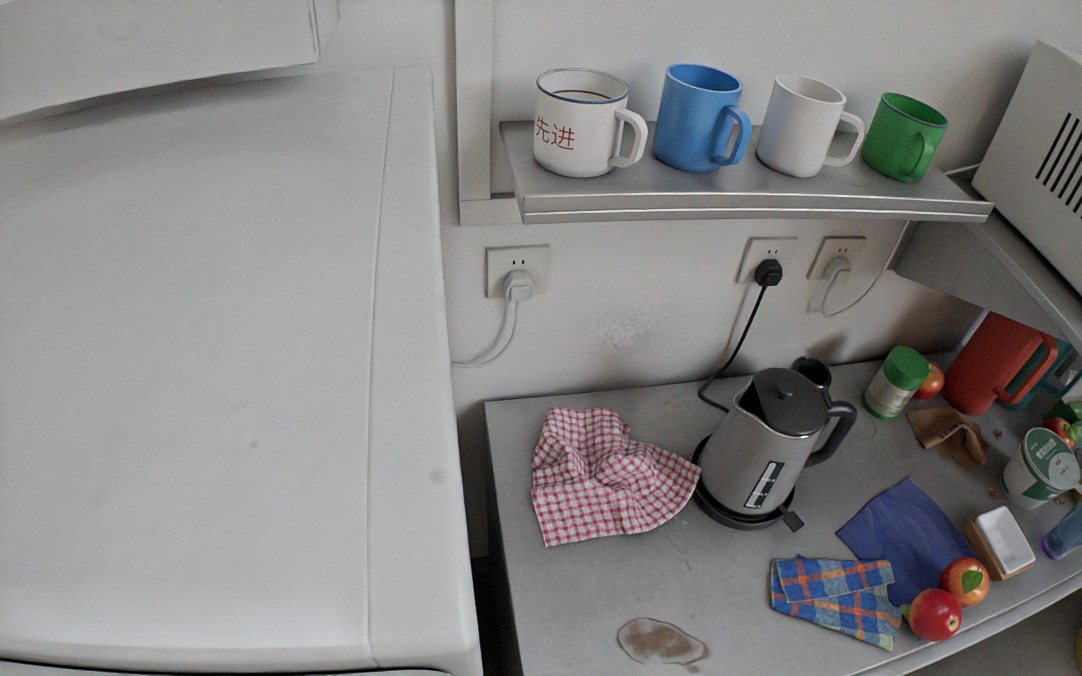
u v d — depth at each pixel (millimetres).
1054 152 602
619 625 745
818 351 1094
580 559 812
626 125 668
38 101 390
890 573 786
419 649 185
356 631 185
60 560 186
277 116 456
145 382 253
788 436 720
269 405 250
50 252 321
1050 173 615
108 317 282
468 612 194
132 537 199
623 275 867
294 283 308
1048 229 633
